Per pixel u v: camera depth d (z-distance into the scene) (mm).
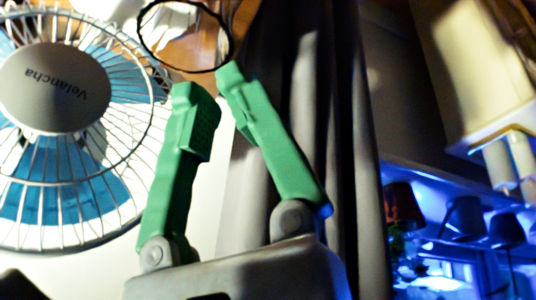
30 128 191
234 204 471
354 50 639
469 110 839
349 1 735
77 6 400
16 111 189
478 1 888
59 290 402
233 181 491
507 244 1050
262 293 99
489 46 821
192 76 539
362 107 556
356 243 440
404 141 970
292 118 498
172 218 147
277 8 610
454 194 941
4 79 191
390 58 1163
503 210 1047
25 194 182
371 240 427
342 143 555
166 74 308
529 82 696
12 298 57
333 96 535
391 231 831
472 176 1052
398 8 1307
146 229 144
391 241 822
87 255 438
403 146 957
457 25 951
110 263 447
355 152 508
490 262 1272
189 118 165
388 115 995
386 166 805
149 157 546
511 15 978
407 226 827
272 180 430
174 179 154
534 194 763
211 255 516
